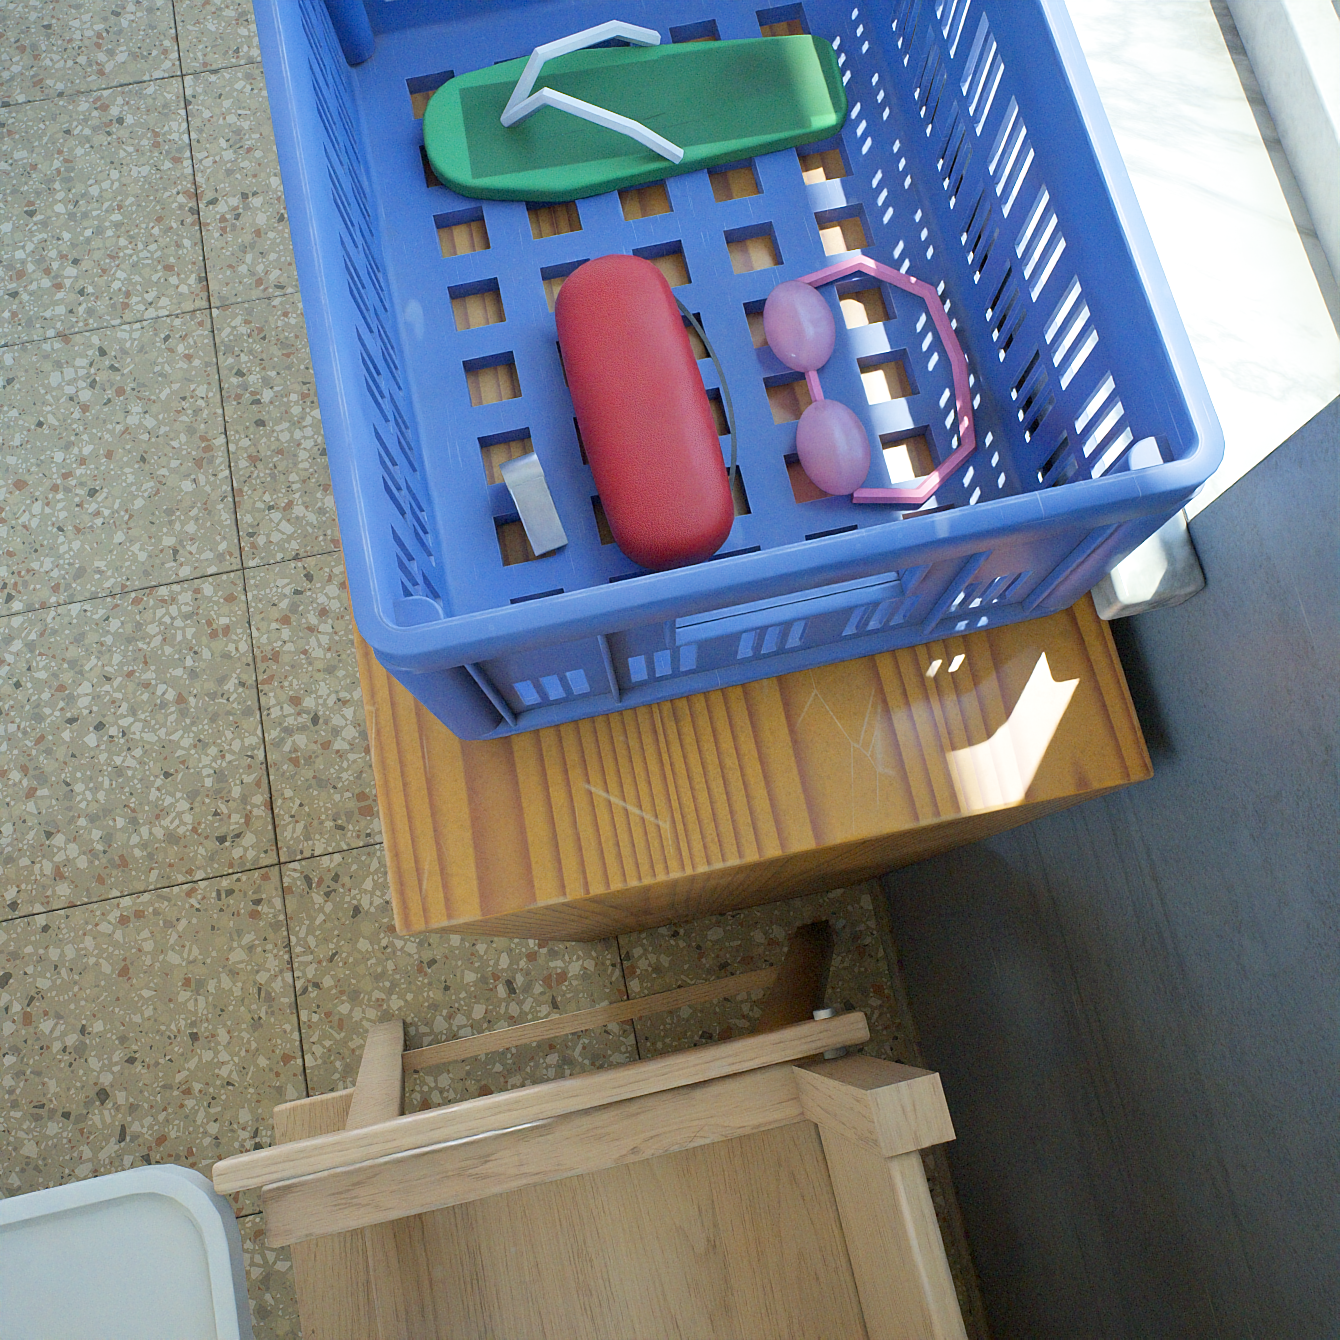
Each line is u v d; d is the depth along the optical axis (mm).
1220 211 534
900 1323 577
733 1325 823
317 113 471
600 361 532
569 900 525
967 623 527
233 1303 645
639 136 570
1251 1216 575
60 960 1432
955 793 533
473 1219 841
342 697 1509
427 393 570
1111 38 557
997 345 546
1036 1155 946
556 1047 1403
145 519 1571
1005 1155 1049
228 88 1736
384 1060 1153
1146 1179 709
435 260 587
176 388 1617
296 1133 1083
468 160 586
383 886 1451
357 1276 1054
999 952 934
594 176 584
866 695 544
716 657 502
